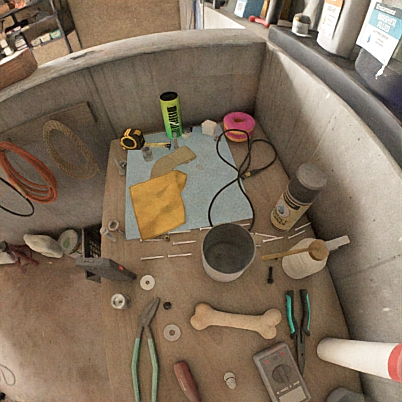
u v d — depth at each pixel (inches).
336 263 16.27
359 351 8.89
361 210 12.65
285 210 16.22
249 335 14.68
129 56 18.06
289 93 18.81
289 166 22.61
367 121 10.79
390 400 7.86
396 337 8.91
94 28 85.10
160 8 85.18
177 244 18.96
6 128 20.61
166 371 13.17
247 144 25.74
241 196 21.45
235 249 18.49
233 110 28.66
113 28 88.80
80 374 35.26
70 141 26.66
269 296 16.33
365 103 10.47
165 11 87.39
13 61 15.80
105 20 83.07
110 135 27.92
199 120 29.27
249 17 25.31
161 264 17.96
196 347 14.26
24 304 43.03
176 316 15.60
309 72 15.09
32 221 42.13
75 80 19.21
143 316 15.16
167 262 18.06
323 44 14.03
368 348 8.40
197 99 25.98
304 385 11.23
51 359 36.18
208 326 15.17
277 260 17.99
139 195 21.55
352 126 11.93
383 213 10.59
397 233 9.53
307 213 20.47
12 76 17.35
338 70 11.79
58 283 47.28
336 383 11.70
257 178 22.86
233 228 16.00
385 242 10.57
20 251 49.93
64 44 86.79
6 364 32.72
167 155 24.50
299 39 15.18
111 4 75.91
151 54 19.23
